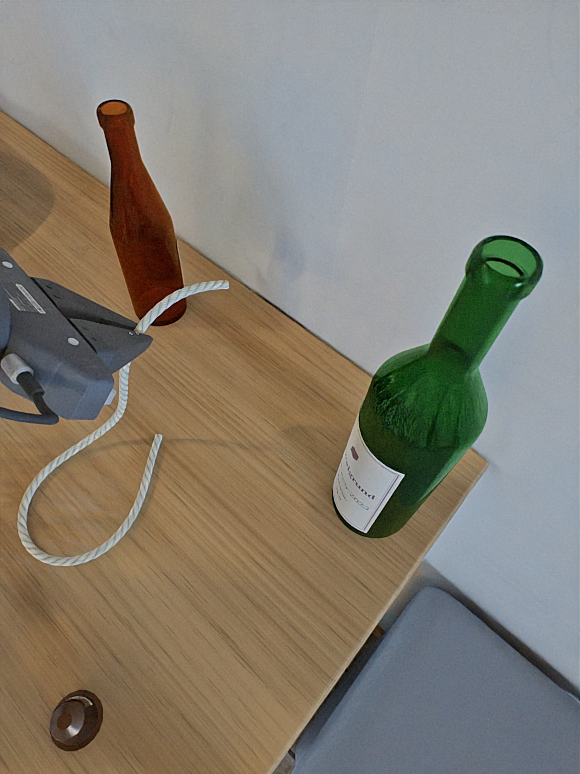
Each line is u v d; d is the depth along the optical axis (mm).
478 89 290
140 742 350
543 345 369
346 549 434
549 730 623
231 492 455
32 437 472
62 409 262
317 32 336
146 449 473
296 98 382
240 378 525
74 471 457
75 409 262
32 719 353
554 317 349
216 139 476
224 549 427
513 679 653
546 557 536
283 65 371
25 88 682
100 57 520
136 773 340
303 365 540
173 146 531
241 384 521
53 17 533
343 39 327
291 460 477
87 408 267
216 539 431
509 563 596
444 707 629
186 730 355
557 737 620
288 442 487
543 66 261
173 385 515
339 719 623
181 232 636
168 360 532
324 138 388
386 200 384
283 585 414
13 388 259
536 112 277
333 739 609
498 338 394
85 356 267
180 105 481
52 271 592
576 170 281
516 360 396
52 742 347
